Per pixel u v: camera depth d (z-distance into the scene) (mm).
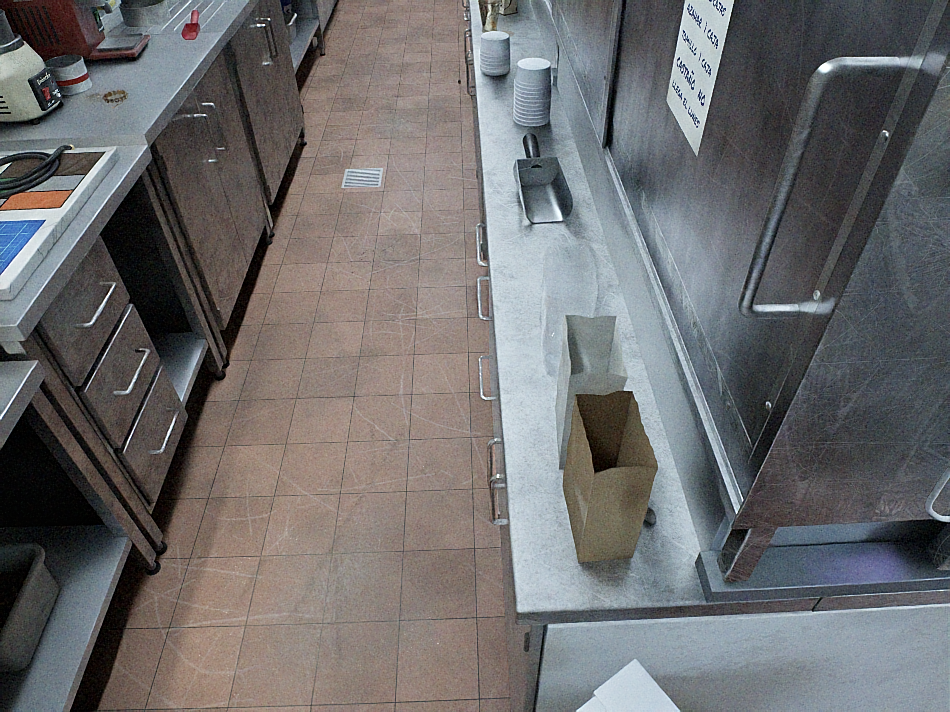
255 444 2099
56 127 1769
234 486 1981
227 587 1743
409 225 3025
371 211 3119
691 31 751
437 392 2255
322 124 3838
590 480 709
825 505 630
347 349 2419
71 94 1933
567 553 820
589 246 1308
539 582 792
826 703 1041
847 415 536
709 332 736
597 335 884
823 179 487
